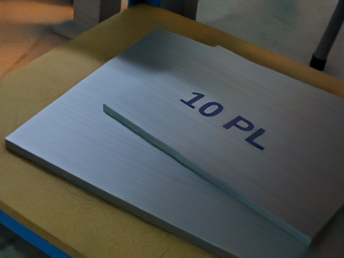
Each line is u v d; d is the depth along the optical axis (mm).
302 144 579
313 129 602
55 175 536
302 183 531
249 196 510
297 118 615
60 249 482
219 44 771
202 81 652
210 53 705
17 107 613
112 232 488
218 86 647
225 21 1050
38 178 530
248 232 488
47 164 536
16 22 970
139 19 805
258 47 777
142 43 726
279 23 1073
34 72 671
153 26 792
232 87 649
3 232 597
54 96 636
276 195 515
